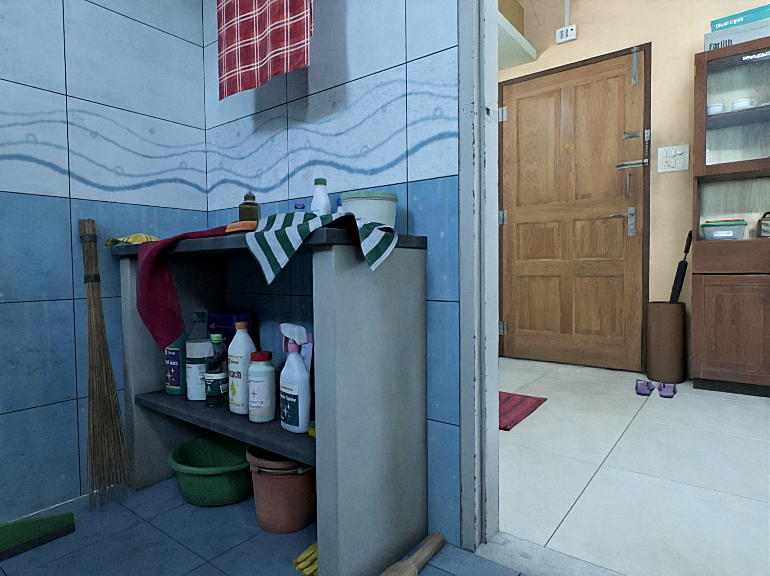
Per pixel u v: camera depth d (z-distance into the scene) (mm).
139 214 1542
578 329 3187
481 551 1108
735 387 2454
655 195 2875
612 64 2995
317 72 1368
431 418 1171
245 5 1297
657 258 2880
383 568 1038
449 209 1119
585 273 3140
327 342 916
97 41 1435
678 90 2783
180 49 1646
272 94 1493
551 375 2914
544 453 1702
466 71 1082
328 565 936
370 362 991
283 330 1128
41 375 1331
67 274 1379
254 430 1110
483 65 1090
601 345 3095
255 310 1585
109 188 1467
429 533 1187
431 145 1142
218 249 1091
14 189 1276
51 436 1352
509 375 2927
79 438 1410
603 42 3021
